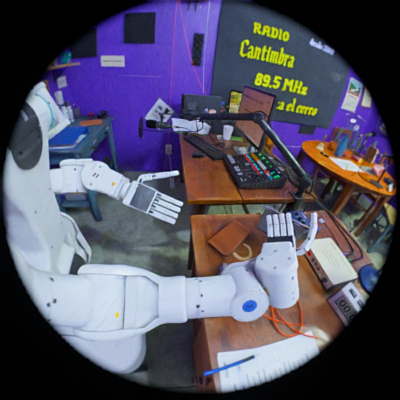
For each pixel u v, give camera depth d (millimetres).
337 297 452
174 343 928
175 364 839
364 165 1518
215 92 1861
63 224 416
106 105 1796
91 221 1586
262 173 997
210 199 839
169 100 1871
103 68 1570
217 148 1292
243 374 333
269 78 1820
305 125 2262
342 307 434
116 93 1740
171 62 1641
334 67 1773
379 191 1126
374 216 1562
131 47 1500
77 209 1683
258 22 1459
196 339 706
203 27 1476
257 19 1438
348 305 414
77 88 1633
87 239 1424
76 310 227
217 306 305
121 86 1707
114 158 2059
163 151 2235
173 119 1638
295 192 953
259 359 362
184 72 1717
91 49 1413
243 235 653
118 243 1437
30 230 286
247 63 1709
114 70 1601
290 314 455
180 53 1601
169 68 1674
